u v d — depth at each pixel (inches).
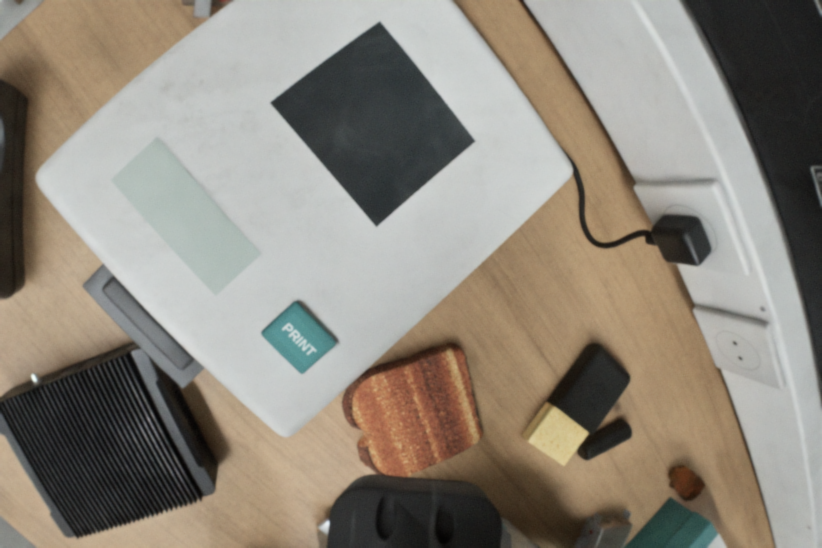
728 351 15.33
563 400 16.81
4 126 9.90
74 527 11.49
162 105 7.86
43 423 11.00
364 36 8.72
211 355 8.74
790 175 10.12
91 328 12.64
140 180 7.92
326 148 8.83
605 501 19.54
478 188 9.85
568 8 11.45
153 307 8.33
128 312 8.49
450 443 16.02
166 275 8.31
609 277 17.67
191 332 8.57
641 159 13.52
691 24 10.14
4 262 10.44
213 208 8.38
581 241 17.05
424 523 4.66
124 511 12.07
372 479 5.28
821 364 12.98
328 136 8.81
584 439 18.23
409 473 15.74
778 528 20.82
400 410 15.31
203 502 14.29
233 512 14.64
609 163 17.00
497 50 15.13
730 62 9.55
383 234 9.40
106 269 10.03
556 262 16.84
